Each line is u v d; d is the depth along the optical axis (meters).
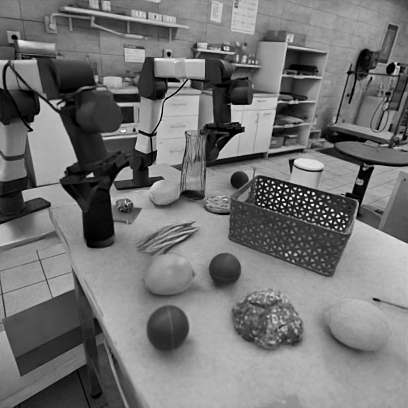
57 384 1.144
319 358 0.453
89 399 1.106
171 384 0.398
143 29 2.909
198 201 0.902
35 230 0.826
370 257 0.711
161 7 2.927
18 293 1.534
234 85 0.858
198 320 0.498
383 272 0.662
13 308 1.447
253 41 3.752
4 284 1.582
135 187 1.131
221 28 3.411
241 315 0.488
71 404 1.085
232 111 3.344
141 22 2.784
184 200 0.900
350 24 4.752
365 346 0.444
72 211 0.784
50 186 1.084
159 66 0.922
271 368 0.431
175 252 0.662
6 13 2.270
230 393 0.394
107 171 0.632
